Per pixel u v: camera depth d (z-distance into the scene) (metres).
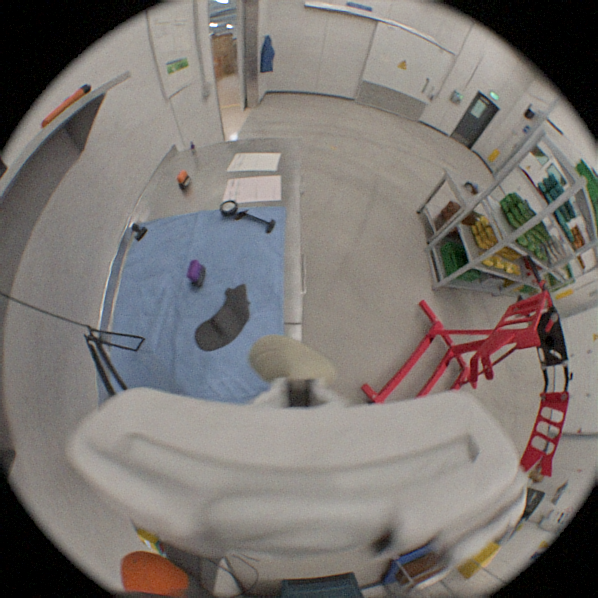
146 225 0.601
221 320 0.517
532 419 1.385
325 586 0.592
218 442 0.063
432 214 1.660
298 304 0.574
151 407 0.073
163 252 0.579
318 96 2.792
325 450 0.063
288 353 0.188
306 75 2.201
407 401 0.090
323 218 1.722
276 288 0.579
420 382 1.442
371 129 2.400
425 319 1.577
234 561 0.789
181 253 0.582
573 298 1.248
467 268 1.174
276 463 0.057
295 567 0.827
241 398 0.500
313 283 1.561
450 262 1.477
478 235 1.150
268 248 0.608
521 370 1.567
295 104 2.513
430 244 1.626
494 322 1.671
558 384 1.435
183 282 0.559
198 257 0.583
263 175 0.691
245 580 0.657
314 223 1.699
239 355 0.527
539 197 0.389
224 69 3.355
